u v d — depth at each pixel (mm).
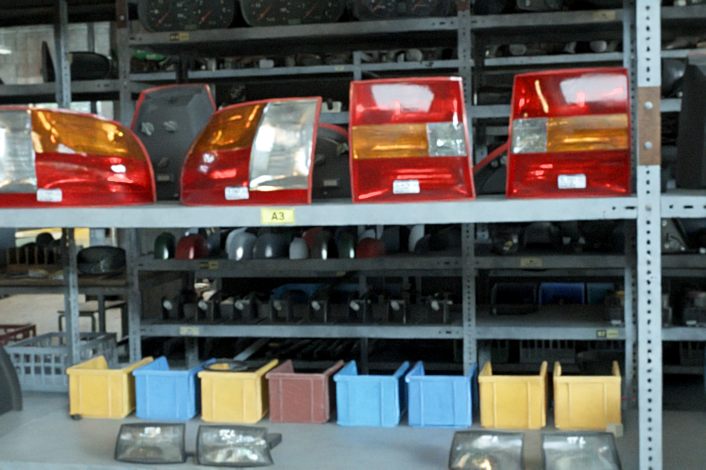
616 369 2579
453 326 3732
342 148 2592
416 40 4273
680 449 2325
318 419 2653
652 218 2060
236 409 2691
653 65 2039
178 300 3991
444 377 2569
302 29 3757
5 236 4583
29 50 17106
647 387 2083
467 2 3631
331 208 2188
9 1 2961
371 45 4310
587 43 5859
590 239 3811
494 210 2122
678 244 3594
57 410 2853
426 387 2586
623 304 3646
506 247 3701
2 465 2376
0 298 11099
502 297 8103
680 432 2468
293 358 6394
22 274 4203
